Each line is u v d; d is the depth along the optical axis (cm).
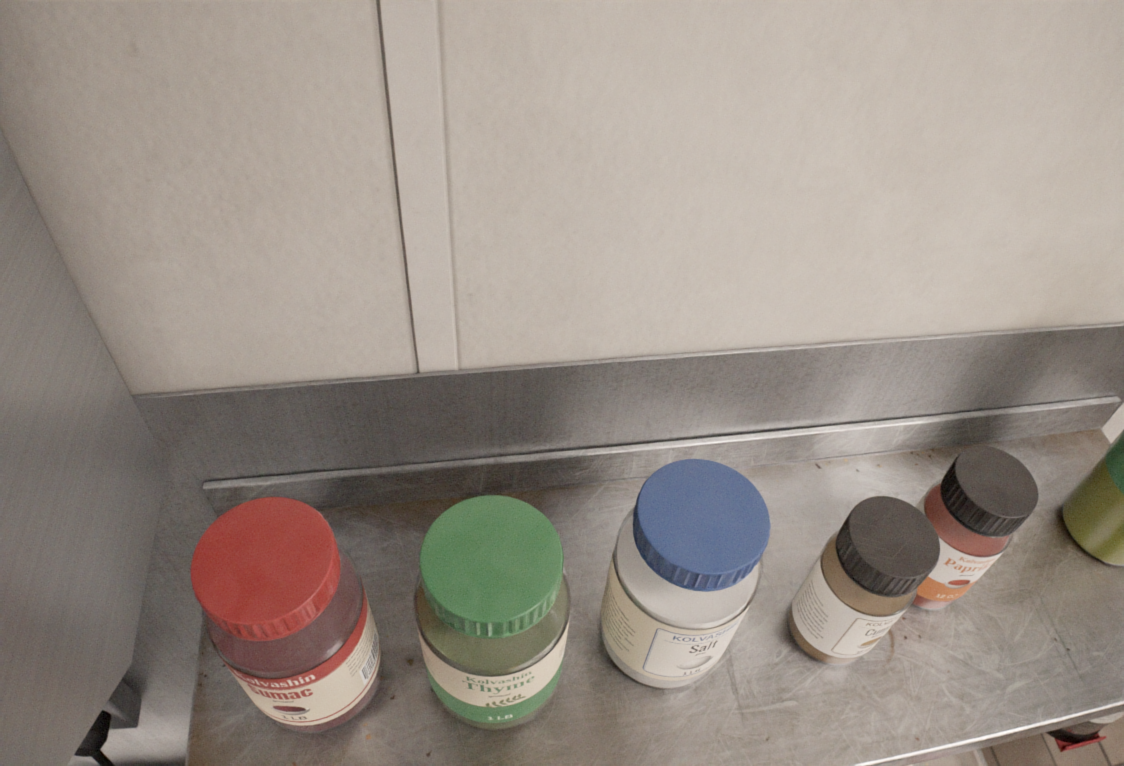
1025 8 39.5
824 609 51.3
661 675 51.2
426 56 37.4
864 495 66.0
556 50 38.2
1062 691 54.5
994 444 70.6
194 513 62.0
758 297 53.6
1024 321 60.2
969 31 40.2
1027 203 50.5
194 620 75.5
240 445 56.5
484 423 58.8
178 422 53.6
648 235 48.1
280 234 43.8
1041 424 70.4
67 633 39.2
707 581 42.6
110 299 45.2
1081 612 59.0
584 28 37.5
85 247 42.2
